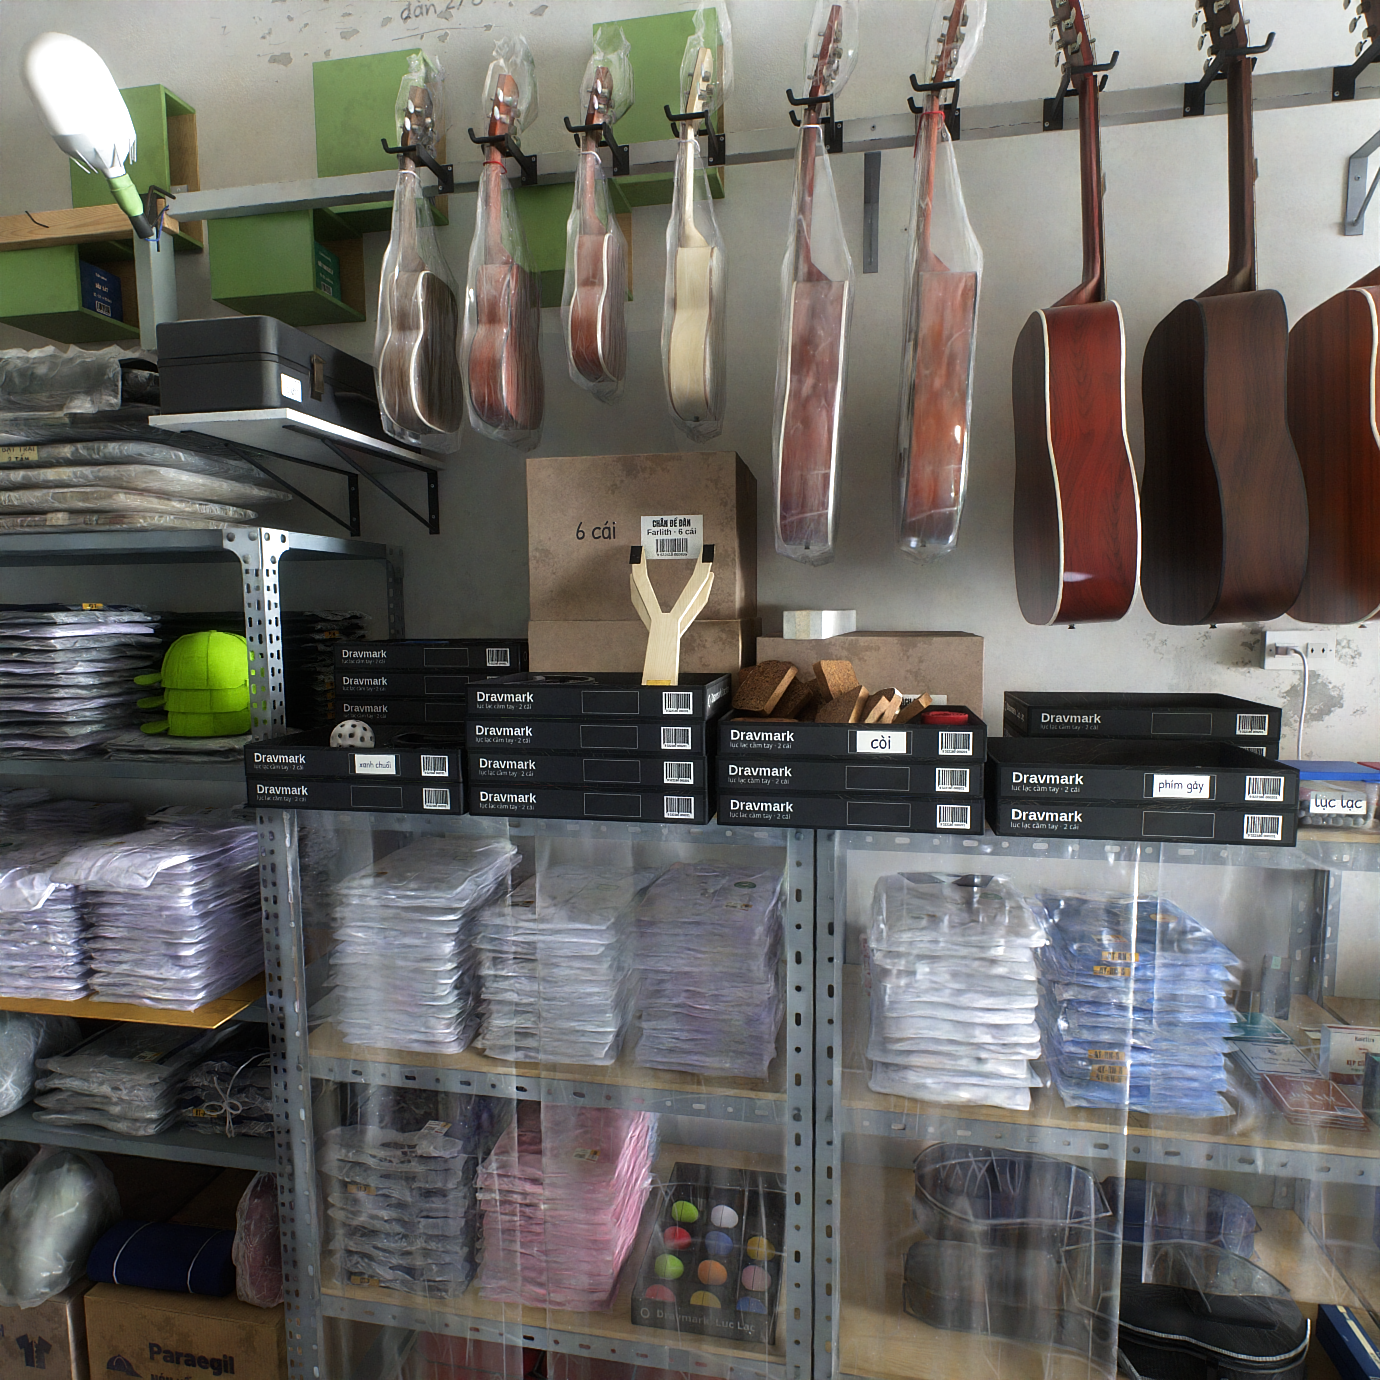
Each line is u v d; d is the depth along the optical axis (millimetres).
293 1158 1660
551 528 1568
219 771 1613
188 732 1675
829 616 1457
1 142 2131
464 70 1903
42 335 2080
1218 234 1665
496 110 1527
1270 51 1621
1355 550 1312
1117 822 1189
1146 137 1672
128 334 2078
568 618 1578
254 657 1573
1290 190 1636
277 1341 1716
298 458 1823
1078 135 1694
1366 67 1394
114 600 2194
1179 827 1175
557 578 1575
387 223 1931
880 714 1273
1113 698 1651
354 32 1940
